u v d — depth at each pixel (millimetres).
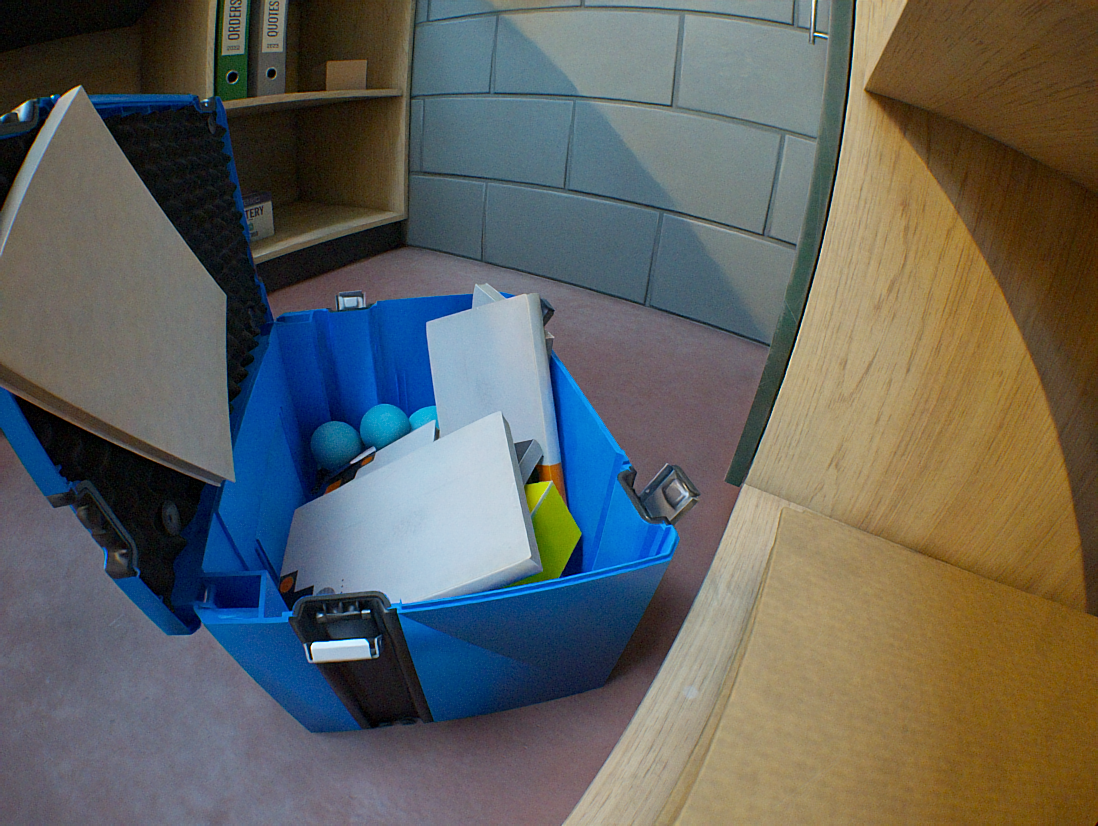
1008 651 175
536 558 267
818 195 302
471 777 285
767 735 169
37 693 222
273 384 437
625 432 678
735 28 683
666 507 313
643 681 367
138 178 186
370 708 298
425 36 1023
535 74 944
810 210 311
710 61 746
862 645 205
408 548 304
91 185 141
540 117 994
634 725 241
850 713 171
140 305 189
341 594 223
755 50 688
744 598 323
